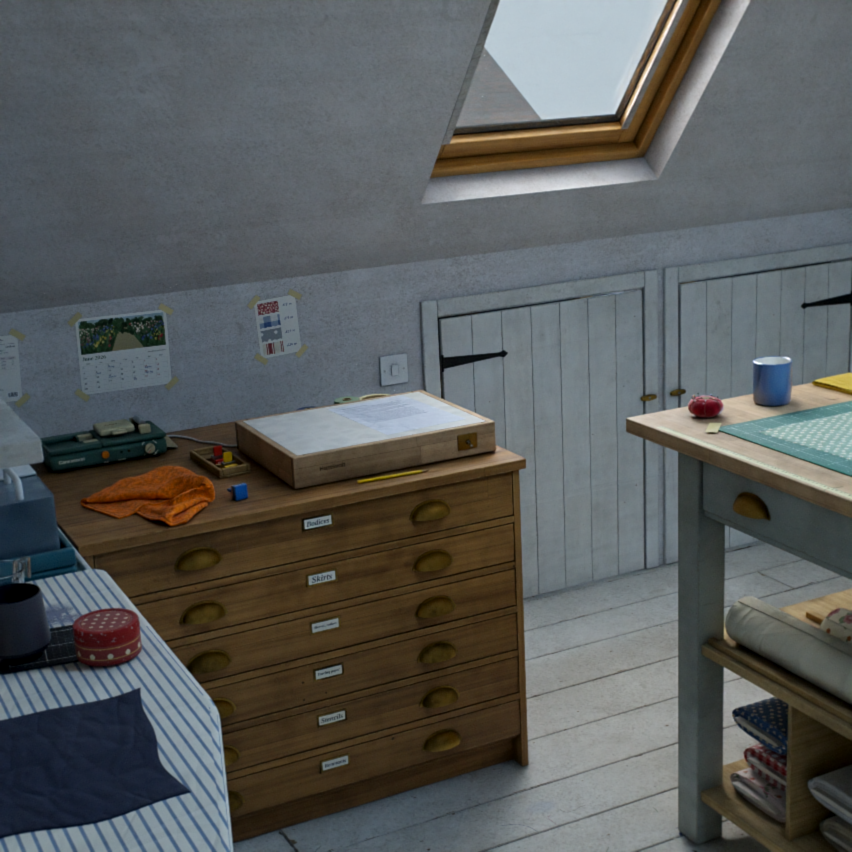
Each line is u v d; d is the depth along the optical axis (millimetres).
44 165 3184
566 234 4185
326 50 3231
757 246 4549
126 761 1671
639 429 2930
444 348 4094
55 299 3557
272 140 3398
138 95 3125
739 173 4275
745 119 4065
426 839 3125
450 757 3361
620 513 4515
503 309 4375
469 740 3322
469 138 3875
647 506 4558
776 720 2870
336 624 3088
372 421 3291
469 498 3174
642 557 4596
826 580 4464
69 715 1794
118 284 3603
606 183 4065
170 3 2957
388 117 3488
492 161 3938
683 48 3875
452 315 4100
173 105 3187
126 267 3563
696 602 2899
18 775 1651
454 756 3366
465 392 4159
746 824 2885
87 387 3660
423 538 3142
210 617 2921
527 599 4424
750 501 2675
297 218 3663
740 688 3761
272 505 2964
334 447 3096
